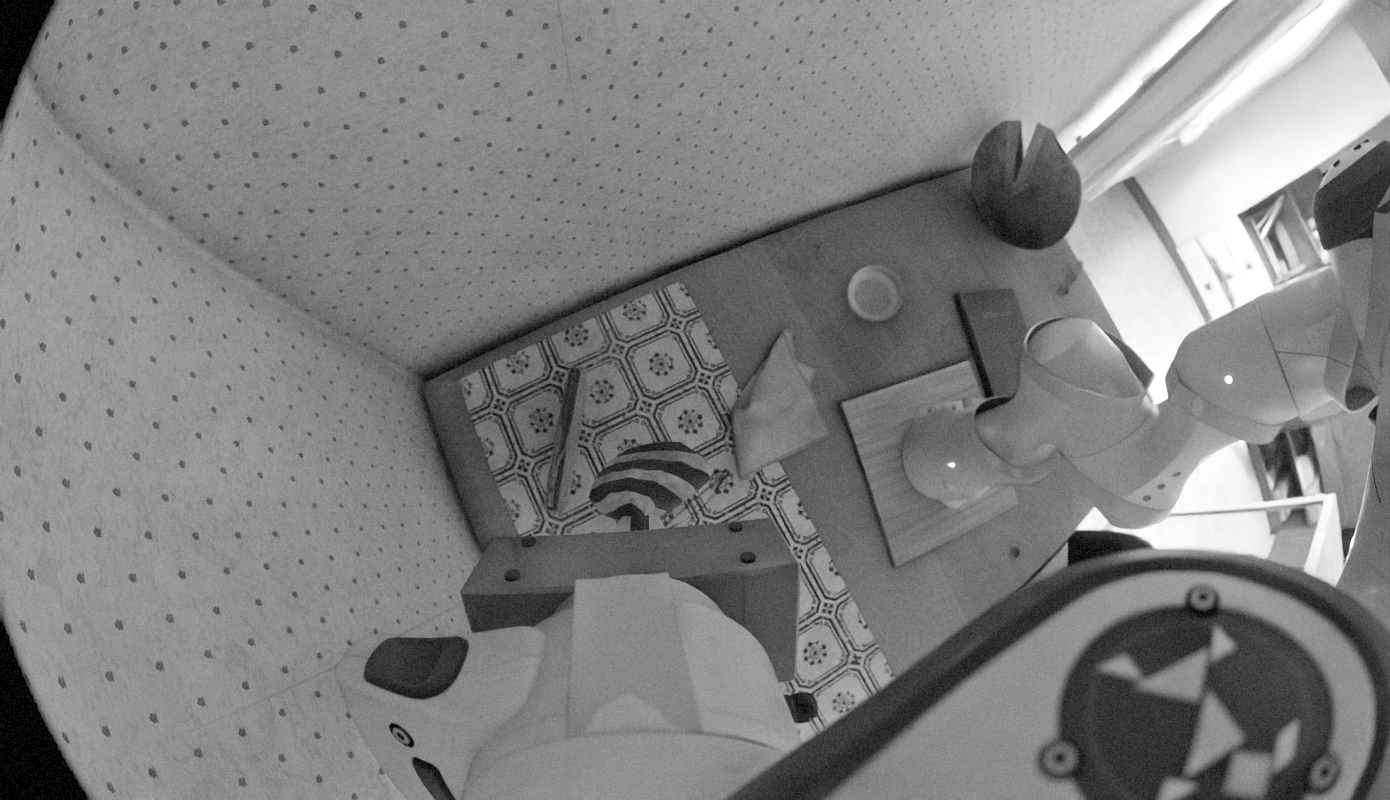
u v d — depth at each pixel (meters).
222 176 0.186
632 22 0.296
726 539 0.169
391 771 0.079
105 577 0.069
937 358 0.773
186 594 0.122
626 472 0.263
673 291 0.713
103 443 0.094
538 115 0.336
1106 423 0.351
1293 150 1.180
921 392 0.738
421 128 0.279
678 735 0.069
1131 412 0.343
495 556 0.149
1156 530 1.610
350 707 0.076
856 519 0.668
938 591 0.657
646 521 0.233
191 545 0.141
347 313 0.401
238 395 0.231
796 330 0.736
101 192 0.097
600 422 0.637
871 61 0.471
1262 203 1.716
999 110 0.748
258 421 0.247
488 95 0.290
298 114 0.199
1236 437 0.248
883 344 0.759
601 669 0.082
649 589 0.110
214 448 0.190
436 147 0.304
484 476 0.588
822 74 0.461
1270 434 0.231
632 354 0.673
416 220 0.359
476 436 0.600
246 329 0.260
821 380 0.720
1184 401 0.283
